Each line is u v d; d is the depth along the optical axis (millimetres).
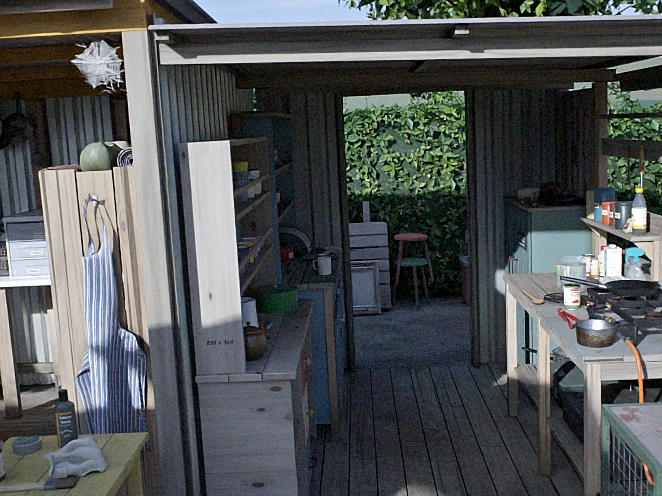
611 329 2951
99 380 2993
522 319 4818
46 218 3012
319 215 5364
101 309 2986
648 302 3177
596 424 2911
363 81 4361
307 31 2634
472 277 5368
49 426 4745
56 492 2292
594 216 4138
